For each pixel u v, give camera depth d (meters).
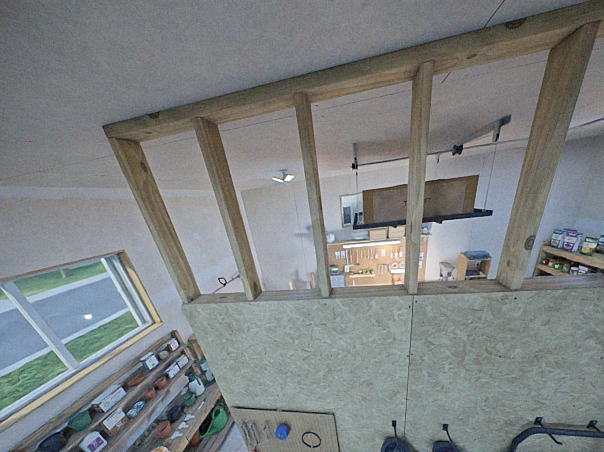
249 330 0.989
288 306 0.896
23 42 0.370
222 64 0.494
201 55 0.457
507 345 0.816
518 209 0.681
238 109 0.645
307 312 0.894
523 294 0.723
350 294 0.862
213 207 3.202
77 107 0.587
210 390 2.403
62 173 1.214
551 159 0.570
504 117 1.284
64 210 1.584
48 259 1.492
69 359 1.647
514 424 0.987
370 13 0.408
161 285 2.319
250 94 0.610
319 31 0.435
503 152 3.111
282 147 1.297
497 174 3.234
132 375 1.953
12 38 0.360
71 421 1.508
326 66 0.554
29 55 0.398
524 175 0.650
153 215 0.844
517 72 0.732
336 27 0.431
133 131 0.703
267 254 4.409
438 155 2.392
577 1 0.448
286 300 0.886
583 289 0.687
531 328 0.771
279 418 1.217
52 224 1.519
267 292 0.993
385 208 1.700
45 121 0.636
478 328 0.804
